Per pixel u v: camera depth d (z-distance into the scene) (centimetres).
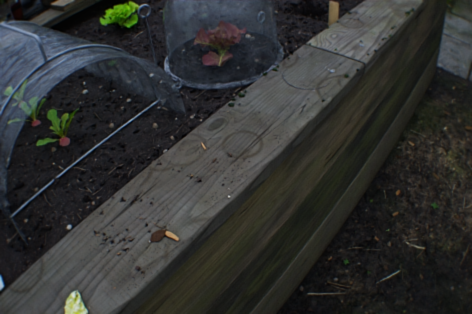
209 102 70.2
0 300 34.3
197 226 40.9
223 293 58.8
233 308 65.6
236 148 49.5
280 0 105.0
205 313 56.5
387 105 98.9
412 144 134.6
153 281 36.9
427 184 119.6
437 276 94.7
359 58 63.8
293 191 64.3
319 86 58.2
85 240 40.6
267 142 49.8
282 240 70.9
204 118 66.8
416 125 142.4
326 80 59.3
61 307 34.2
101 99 74.9
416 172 124.3
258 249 62.5
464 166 123.1
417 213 111.5
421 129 140.4
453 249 99.8
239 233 53.7
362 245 106.4
